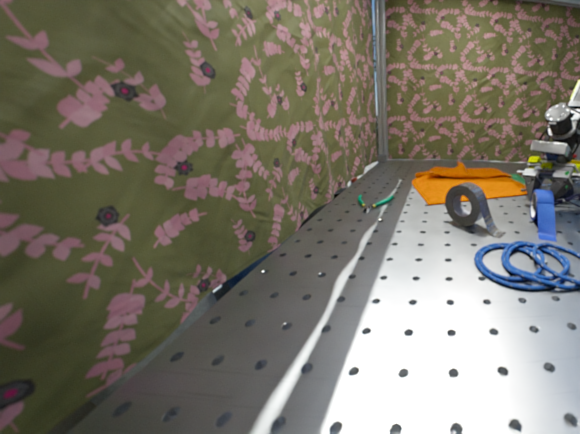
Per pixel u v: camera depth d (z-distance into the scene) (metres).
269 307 0.285
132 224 0.204
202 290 0.287
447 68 1.102
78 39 0.160
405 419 0.181
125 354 0.187
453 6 0.996
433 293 0.334
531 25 1.028
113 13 0.178
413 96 1.140
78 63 0.162
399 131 1.204
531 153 1.270
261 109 0.371
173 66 0.230
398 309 0.302
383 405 0.190
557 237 0.498
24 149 0.132
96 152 0.176
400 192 0.746
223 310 0.272
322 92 0.616
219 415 0.167
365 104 0.999
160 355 0.207
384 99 1.090
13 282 0.128
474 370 0.226
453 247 0.454
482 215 0.501
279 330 0.254
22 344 0.131
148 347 0.207
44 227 0.141
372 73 1.026
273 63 0.405
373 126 1.111
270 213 0.402
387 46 1.051
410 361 0.233
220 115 0.293
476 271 0.386
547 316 0.294
